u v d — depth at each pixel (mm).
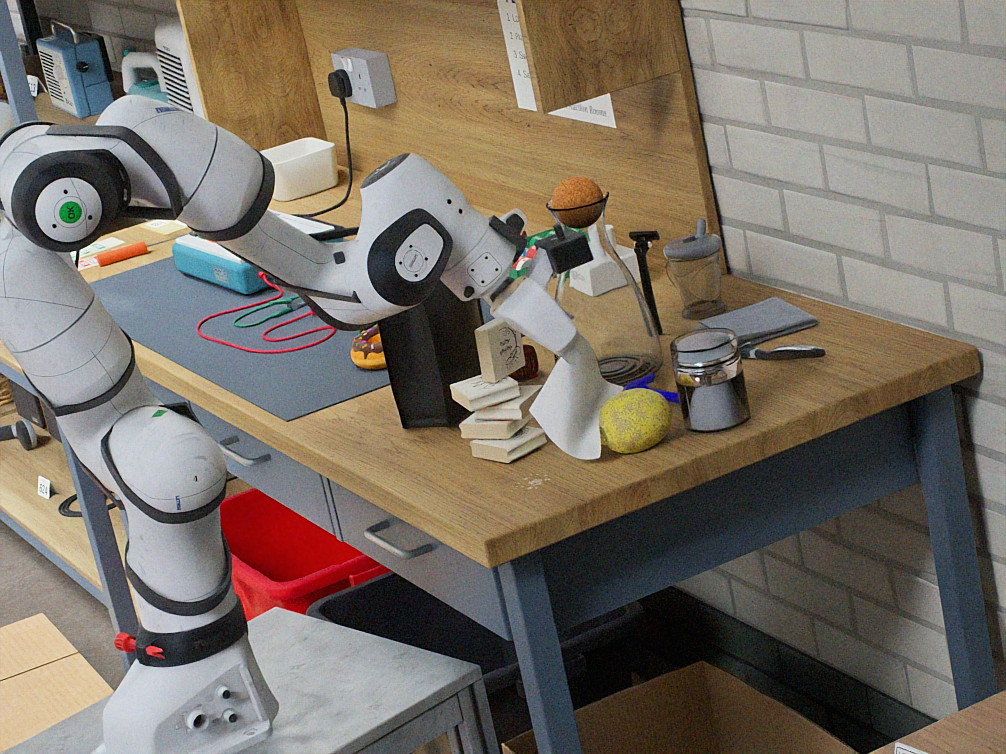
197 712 2778
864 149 3158
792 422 2958
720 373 2934
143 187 2640
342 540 3361
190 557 2764
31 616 5320
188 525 2727
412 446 3135
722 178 3490
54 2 5995
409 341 3165
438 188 2810
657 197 3620
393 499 3003
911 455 3142
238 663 2813
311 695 2902
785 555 3681
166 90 4836
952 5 2898
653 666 4216
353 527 3302
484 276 2835
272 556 4652
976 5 2860
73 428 2749
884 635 3506
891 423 3117
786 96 3276
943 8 2915
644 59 3417
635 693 3637
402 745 2824
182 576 2771
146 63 4953
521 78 3880
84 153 2578
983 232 2992
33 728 4523
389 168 2798
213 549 2787
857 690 3622
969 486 3194
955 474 3126
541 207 3967
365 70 4300
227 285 3961
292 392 3429
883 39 3044
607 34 3383
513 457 3000
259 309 3845
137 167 2625
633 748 3656
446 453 3086
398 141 4382
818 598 3636
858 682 3618
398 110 4338
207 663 2801
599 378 2983
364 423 3255
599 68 3387
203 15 4511
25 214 2552
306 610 4205
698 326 3323
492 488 2942
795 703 3808
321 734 2800
